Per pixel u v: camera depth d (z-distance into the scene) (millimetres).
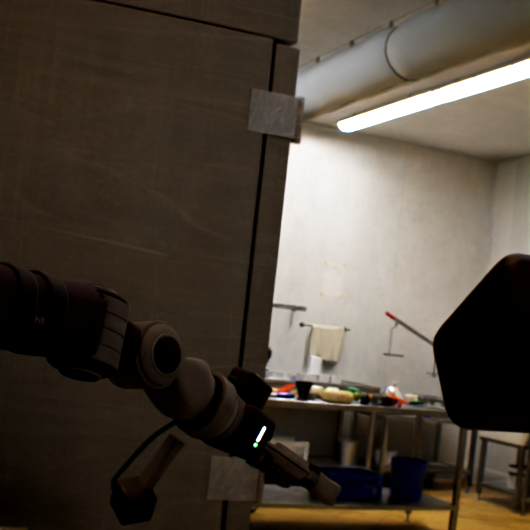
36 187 1815
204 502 1936
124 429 1875
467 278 9405
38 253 1815
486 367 348
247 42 1987
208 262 1947
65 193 1837
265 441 653
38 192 1817
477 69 6443
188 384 610
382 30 5330
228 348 1961
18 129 1803
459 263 9371
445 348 378
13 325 485
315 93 6021
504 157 9318
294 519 6584
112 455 1864
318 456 8581
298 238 8706
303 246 8724
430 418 8386
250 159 1986
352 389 6542
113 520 1862
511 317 338
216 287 1953
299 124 2031
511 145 8727
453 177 9360
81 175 1849
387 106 7684
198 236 1940
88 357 546
